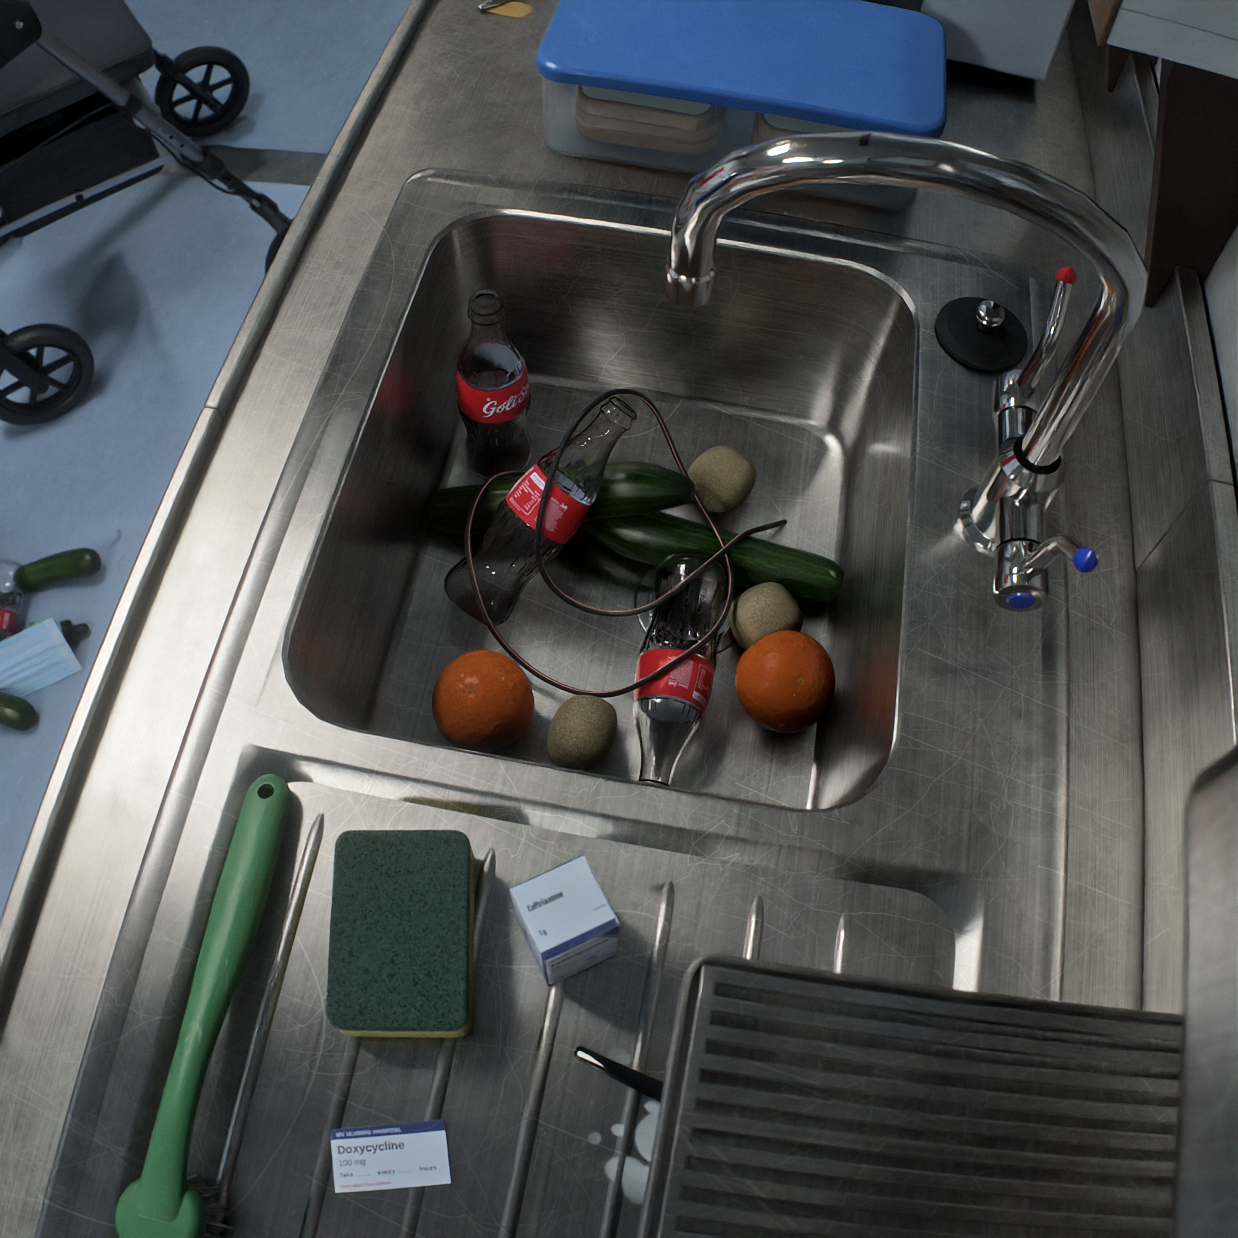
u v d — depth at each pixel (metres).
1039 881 0.547
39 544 1.661
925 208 0.780
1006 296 0.738
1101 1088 0.391
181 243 1.976
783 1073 0.394
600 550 0.820
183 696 0.583
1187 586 0.560
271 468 0.653
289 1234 0.462
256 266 1.948
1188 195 0.580
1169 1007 0.487
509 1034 0.512
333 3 2.364
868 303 0.765
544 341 0.860
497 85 0.832
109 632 0.586
